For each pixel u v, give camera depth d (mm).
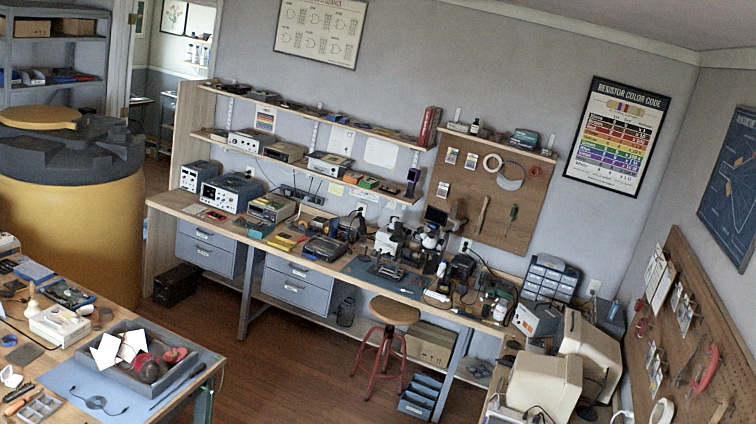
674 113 2855
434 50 3235
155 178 5905
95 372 1905
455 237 3495
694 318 1712
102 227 3043
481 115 3239
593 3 1979
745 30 1484
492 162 3261
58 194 2832
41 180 2765
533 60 3052
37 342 1961
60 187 2825
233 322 3708
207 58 6188
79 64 4243
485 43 3121
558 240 3267
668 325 1963
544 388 2124
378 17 3300
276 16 3531
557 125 3099
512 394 2180
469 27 3129
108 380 1885
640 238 3062
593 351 2338
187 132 3636
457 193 3387
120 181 3084
